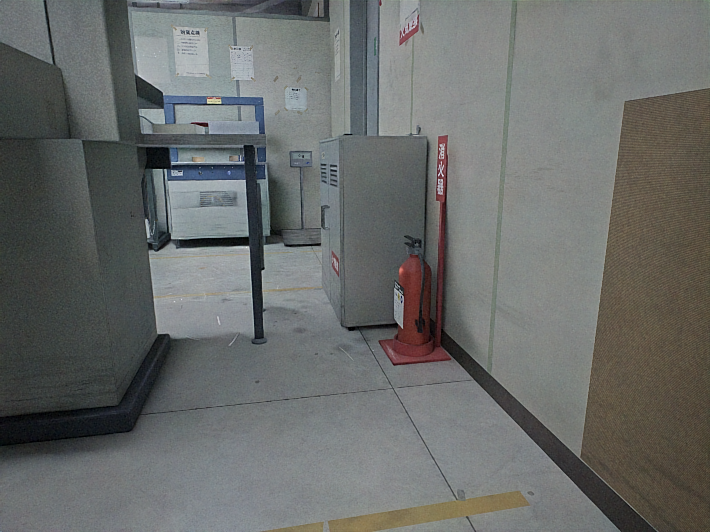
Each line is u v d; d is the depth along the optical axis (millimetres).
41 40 1332
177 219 4031
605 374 1017
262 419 1430
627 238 936
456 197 1758
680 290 822
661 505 886
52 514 1052
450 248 1839
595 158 1019
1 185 1186
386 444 1303
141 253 1721
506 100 1367
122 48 1506
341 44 3913
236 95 4424
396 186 2015
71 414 1333
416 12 2077
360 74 3574
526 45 1256
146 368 1622
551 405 1226
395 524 1019
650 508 913
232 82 4391
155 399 1551
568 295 1134
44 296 1267
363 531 1001
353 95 3599
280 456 1253
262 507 1071
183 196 3998
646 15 869
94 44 1361
